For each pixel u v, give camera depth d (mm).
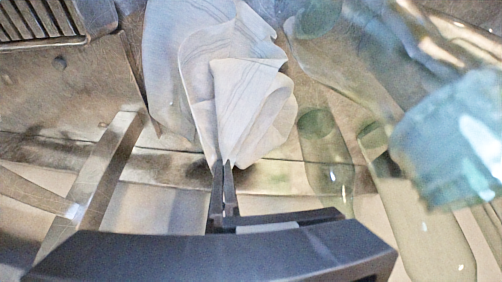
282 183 277
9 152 218
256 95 118
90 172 137
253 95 119
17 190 68
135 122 193
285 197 278
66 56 128
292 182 280
